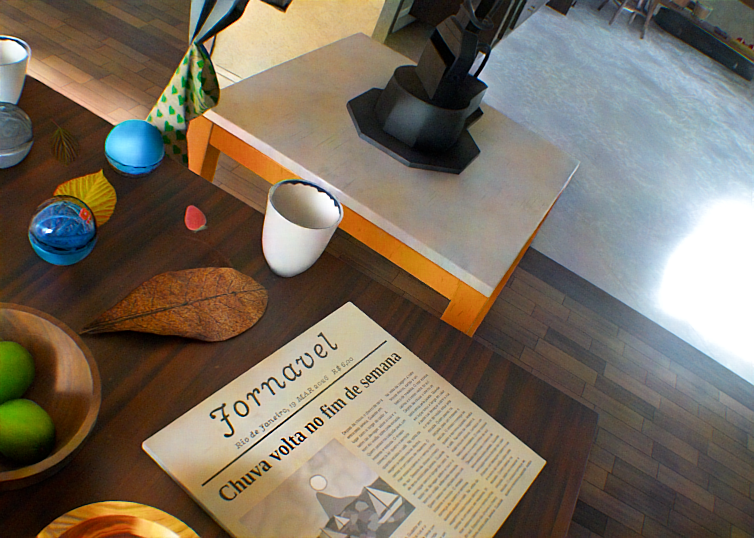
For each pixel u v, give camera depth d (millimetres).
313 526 574
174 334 662
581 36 4594
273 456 610
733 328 2563
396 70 1052
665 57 5114
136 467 564
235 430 616
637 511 1737
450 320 939
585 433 773
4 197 723
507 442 714
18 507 498
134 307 675
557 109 3444
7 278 649
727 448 2041
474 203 1014
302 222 796
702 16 5734
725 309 2643
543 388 802
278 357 693
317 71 1144
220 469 582
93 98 2206
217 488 569
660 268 2674
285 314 748
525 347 2053
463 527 622
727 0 5818
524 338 2080
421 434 684
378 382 714
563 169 1197
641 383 2121
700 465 1943
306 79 1112
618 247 2667
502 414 751
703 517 1795
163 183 831
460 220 970
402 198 959
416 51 3345
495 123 1232
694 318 2506
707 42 5740
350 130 1042
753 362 2446
